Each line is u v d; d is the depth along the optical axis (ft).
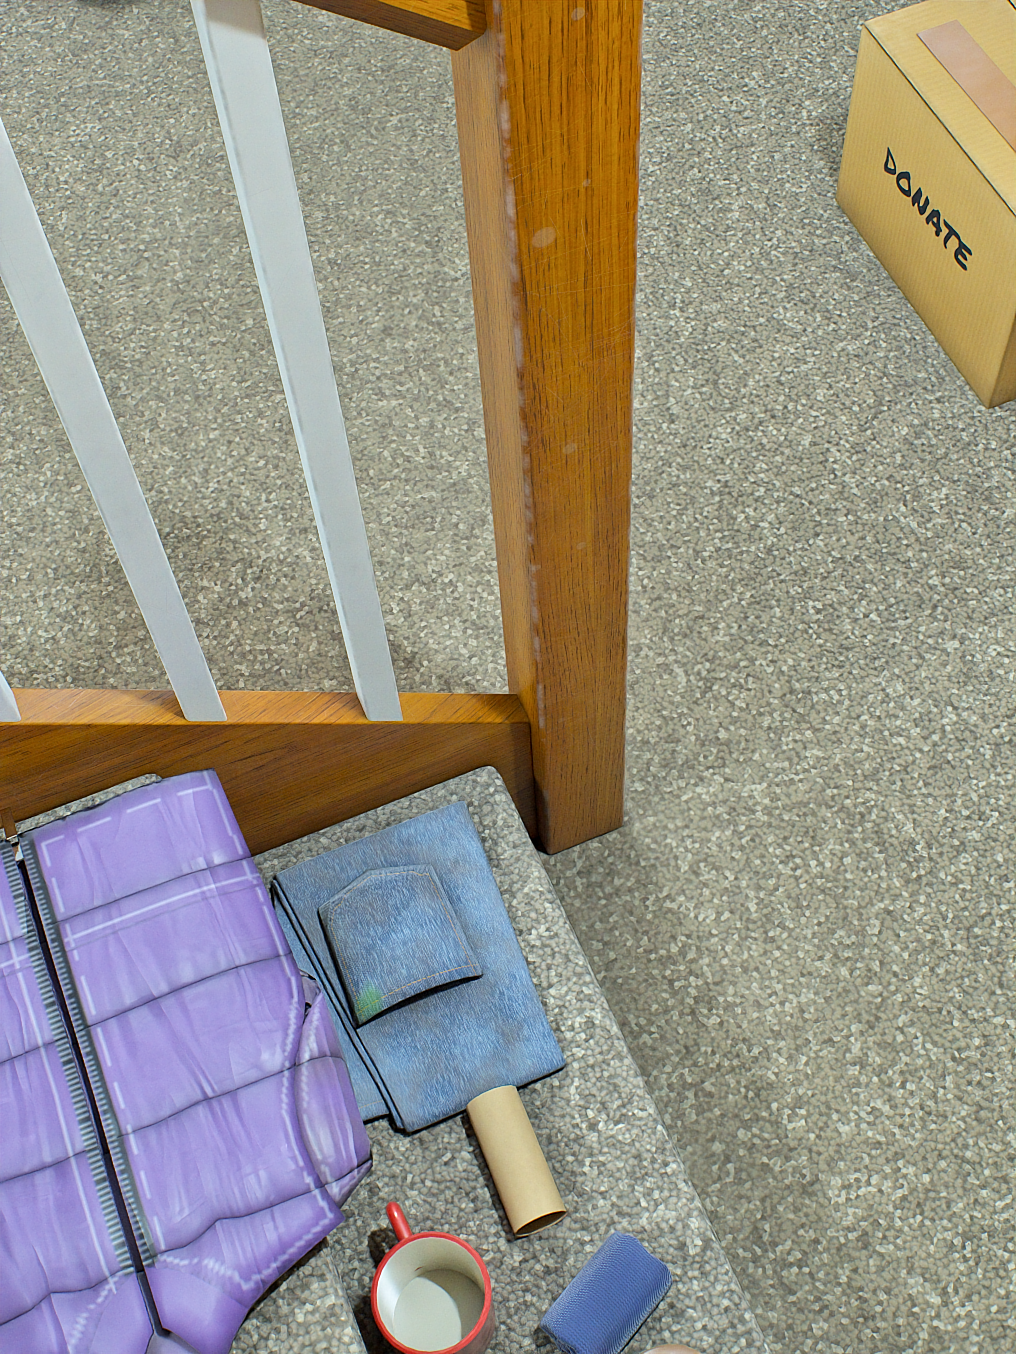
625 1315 4.034
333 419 3.544
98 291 6.800
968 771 5.573
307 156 7.123
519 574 4.267
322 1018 3.834
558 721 4.785
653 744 5.676
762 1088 5.086
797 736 5.666
